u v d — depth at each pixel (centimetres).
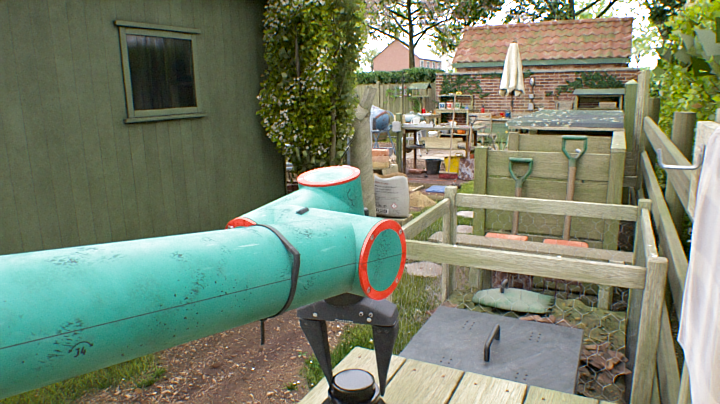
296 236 42.4
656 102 385.1
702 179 58.3
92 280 28.1
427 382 97.9
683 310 63.0
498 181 311.9
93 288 27.9
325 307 69.5
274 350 284.7
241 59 377.8
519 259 152.5
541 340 133.2
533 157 299.7
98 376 258.0
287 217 53.8
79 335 26.9
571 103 1195.0
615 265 140.9
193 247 34.6
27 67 239.7
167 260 32.3
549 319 193.7
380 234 48.6
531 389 94.5
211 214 362.4
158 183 317.6
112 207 289.0
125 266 30.1
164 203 323.1
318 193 60.7
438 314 150.4
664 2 1182.4
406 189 517.1
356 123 442.3
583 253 236.0
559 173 294.9
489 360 124.2
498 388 95.2
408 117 1051.9
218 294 34.4
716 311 44.6
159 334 31.2
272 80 388.8
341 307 68.6
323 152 405.9
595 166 285.3
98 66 273.7
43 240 253.8
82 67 265.4
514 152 304.0
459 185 709.6
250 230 40.2
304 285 41.6
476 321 145.2
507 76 1042.3
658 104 385.7
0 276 25.1
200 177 349.9
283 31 373.7
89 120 271.7
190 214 344.1
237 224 54.5
